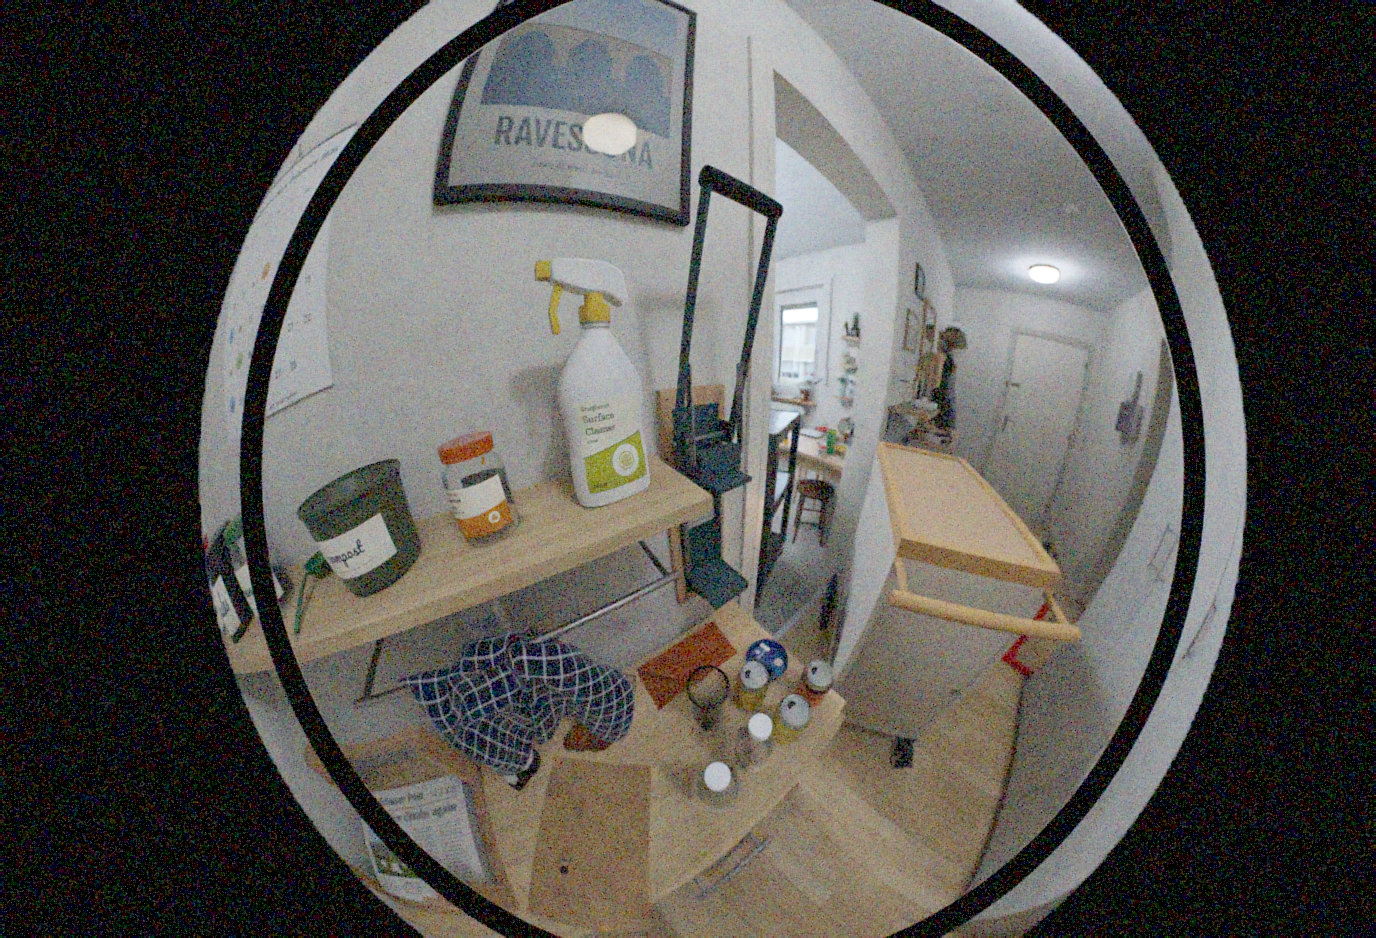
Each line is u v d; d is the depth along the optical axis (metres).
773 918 0.251
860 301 2.064
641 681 0.504
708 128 0.289
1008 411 2.153
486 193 0.161
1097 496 1.063
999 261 1.320
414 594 0.133
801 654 1.223
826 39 0.272
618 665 0.534
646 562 0.504
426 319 0.180
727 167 0.341
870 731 0.824
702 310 0.418
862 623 0.637
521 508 0.267
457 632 0.280
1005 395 2.136
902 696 0.616
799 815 0.576
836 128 0.434
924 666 0.548
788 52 0.268
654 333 0.379
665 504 0.287
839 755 0.760
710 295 0.418
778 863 0.430
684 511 0.287
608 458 0.267
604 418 0.252
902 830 0.436
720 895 0.337
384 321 0.144
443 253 0.166
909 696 0.603
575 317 0.299
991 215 0.868
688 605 0.632
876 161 0.612
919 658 0.549
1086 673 0.333
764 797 0.302
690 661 0.556
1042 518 1.960
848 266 2.034
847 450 1.354
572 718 0.404
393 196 0.092
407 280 0.148
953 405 2.225
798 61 0.293
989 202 0.773
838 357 2.412
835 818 0.544
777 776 0.334
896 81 0.356
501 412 0.274
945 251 1.551
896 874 0.295
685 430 0.450
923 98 0.379
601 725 0.292
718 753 0.376
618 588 0.476
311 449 0.102
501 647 0.222
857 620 0.712
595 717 0.284
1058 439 1.713
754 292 0.357
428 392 0.206
